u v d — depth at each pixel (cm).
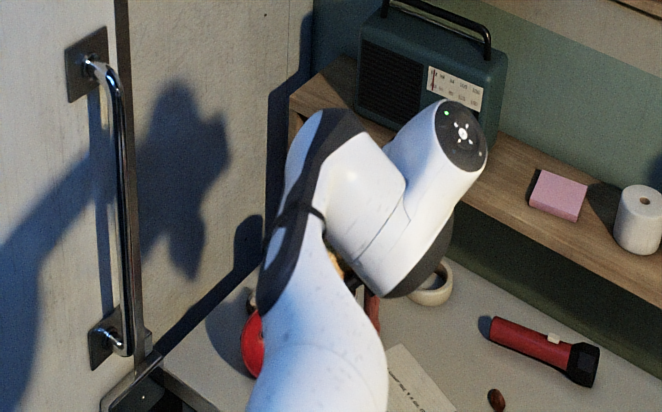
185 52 152.2
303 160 97.1
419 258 99.4
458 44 154.9
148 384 151.3
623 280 141.7
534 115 160.8
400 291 100.9
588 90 153.2
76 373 139.1
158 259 163.2
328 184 95.0
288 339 80.8
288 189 95.8
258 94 173.8
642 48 145.4
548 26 153.4
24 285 124.3
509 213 149.8
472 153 101.7
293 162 98.9
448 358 164.4
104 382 145.6
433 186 99.6
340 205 98.6
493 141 159.5
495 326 165.8
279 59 176.1
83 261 132.8
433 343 166.7
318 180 94.2
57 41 116.2
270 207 189.8
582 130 156.4
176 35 149.1
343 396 76.2
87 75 120.6
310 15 180.5
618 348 167.4
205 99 160.6
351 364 78.8
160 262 164.0
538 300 174.1
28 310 126.4
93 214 131.5
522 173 157.2
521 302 175.4
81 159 126.1
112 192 133.5
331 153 97.2
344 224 99.1
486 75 149.3
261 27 168.1
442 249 102.3
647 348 163.9
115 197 126.3
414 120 104.2
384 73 158.8
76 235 129.9
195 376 157.9
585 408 158.6
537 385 161.4
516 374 162.9
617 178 155.7
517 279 175.2
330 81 173.0
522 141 164.0
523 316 172.9
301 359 77.7
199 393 155.5
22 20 110.7
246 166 177.8
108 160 130.7
